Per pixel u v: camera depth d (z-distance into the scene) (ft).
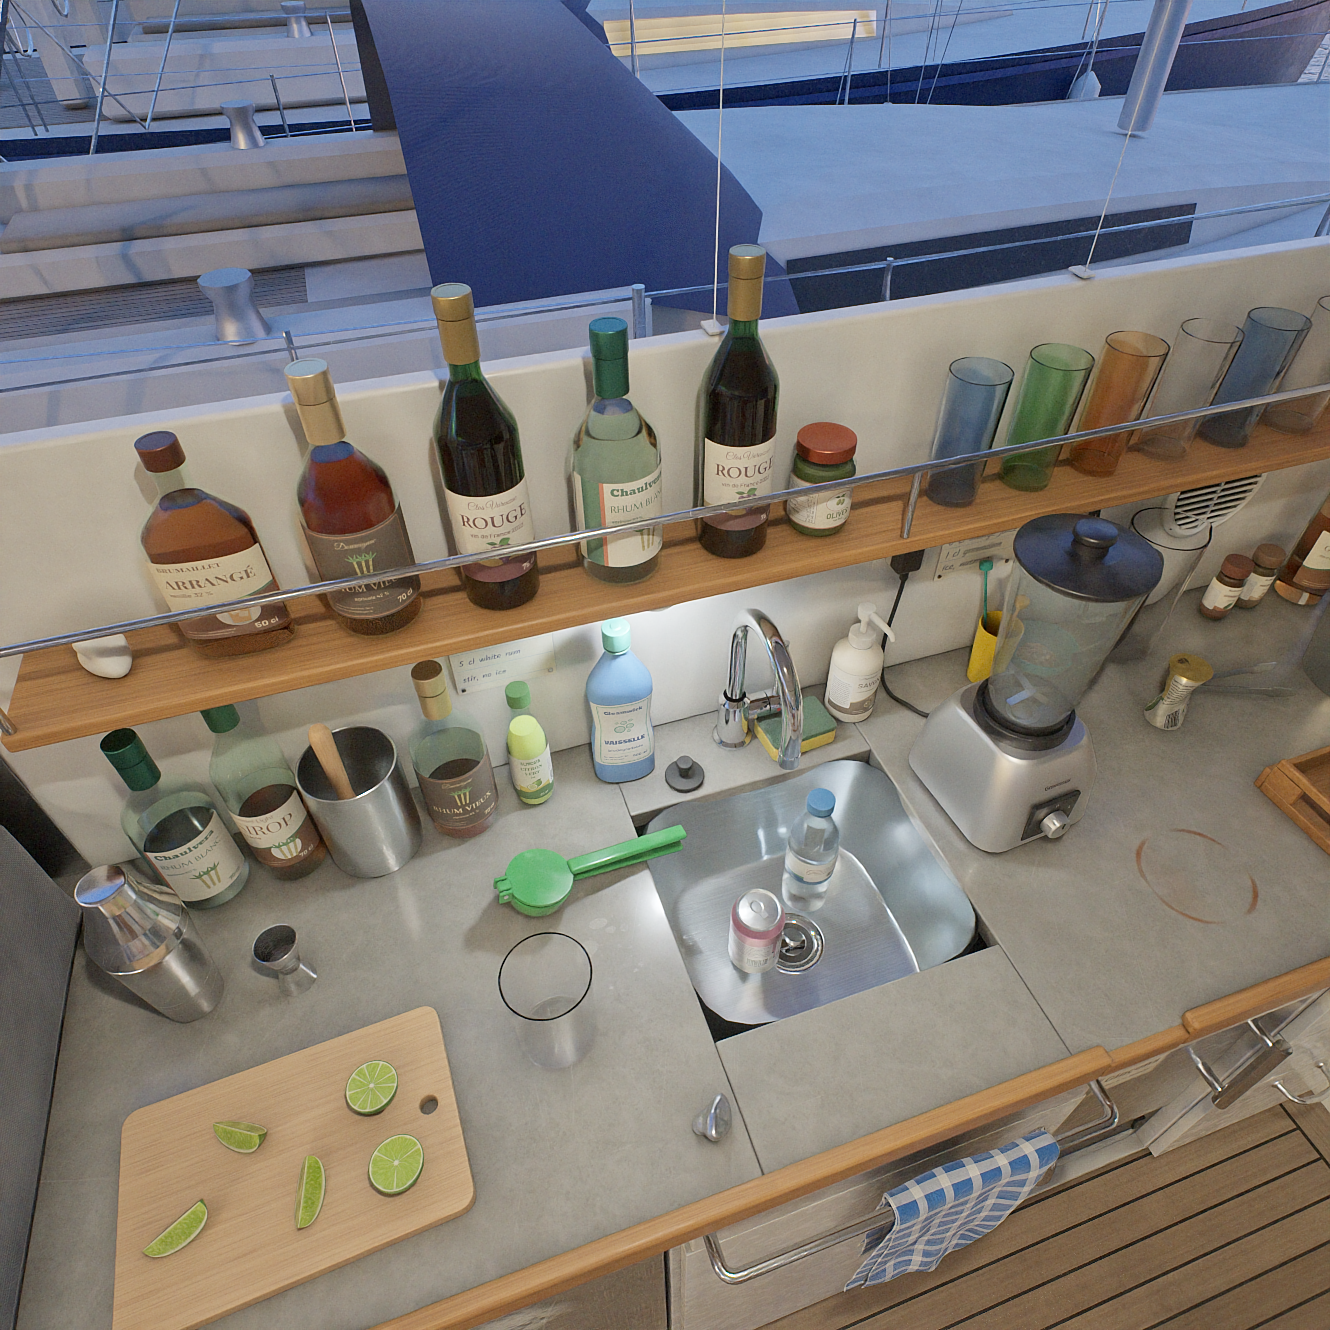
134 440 2.419
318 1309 2.434
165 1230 2.481
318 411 2.290
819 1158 2.658
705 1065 2.901
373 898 3.353
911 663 4.257
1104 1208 5.237
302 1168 2.589
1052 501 3.276
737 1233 2.993
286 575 2.849
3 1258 2.418
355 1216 2.549
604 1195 2.630
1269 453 3.510
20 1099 2.663
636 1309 3.713
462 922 3.279
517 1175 2.670
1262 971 3.124
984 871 3.424
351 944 3.217
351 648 2.721
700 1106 2.809
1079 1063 2.854
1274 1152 5.450
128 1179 2.621
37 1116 2.727
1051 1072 2.834
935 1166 3.313
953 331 3.053
